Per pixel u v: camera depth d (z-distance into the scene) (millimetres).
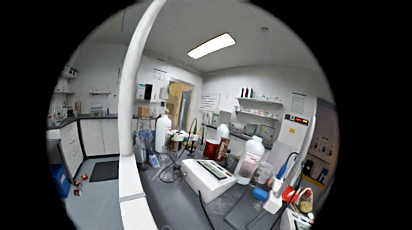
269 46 832
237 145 1608
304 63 618
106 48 1006
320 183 1066
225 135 555
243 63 1699
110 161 1421
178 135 415
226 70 2236
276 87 1337
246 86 1875
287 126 946
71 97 903
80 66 772
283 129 997
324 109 1189
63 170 453
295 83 995
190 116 3257
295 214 130
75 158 776
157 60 1904
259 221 169
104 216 540
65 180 446
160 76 2140
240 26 689
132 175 183
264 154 1219
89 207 515
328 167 1031
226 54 1556
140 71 1785
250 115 1898
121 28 669
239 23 636
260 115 1562
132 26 736
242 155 357
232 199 272
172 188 290
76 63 643
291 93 1114
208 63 2160
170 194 263
